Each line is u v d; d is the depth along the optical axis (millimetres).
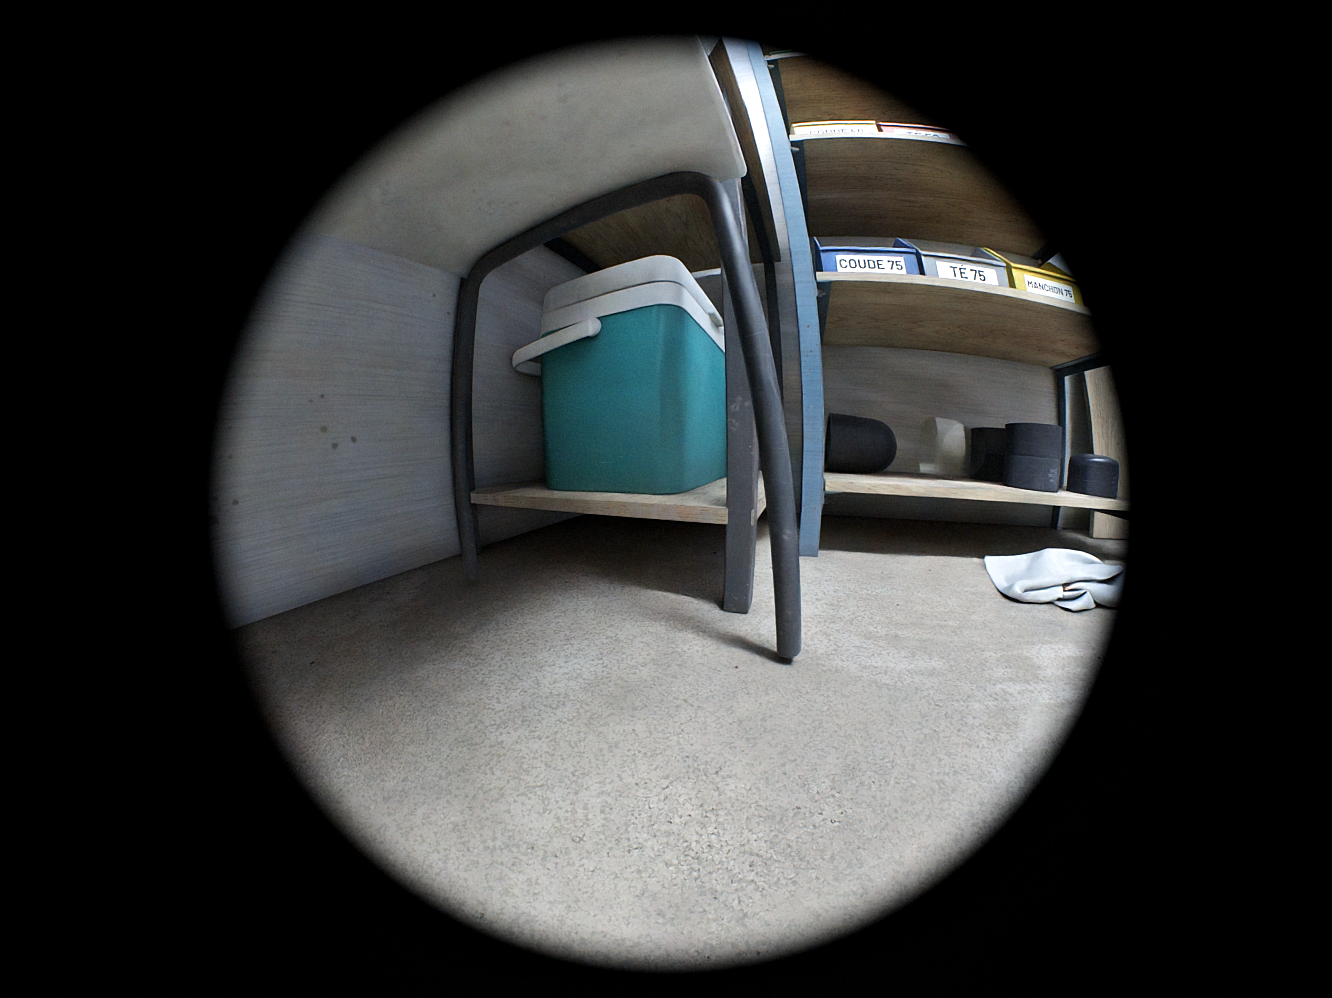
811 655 263
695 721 197
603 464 462
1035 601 253
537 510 756
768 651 277
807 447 508
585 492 478
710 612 360
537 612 354
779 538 235
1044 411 545
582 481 482
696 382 472
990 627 240
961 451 687
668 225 636
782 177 422
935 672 203
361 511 369
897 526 705
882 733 159
